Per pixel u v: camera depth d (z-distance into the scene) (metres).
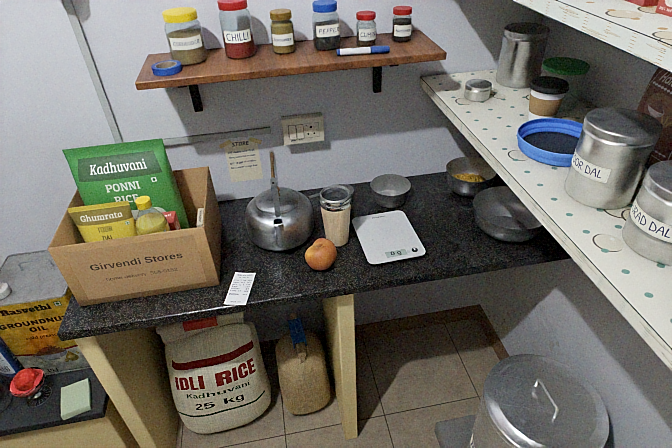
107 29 1.192
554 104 1.090
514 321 1.851
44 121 1.301
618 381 1.287
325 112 1.443
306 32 1.289
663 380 1.125
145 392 1.520
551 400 1.255
